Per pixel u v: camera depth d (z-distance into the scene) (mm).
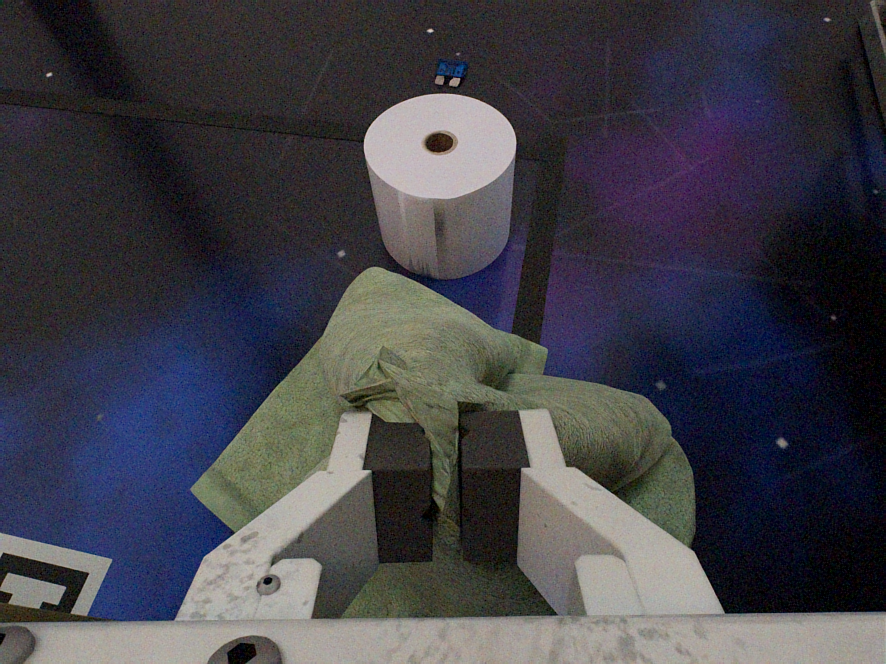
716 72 362
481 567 99
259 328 283
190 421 260
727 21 387
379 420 94
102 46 407
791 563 219
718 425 247
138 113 368
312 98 368
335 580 80
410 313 208
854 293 277
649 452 200
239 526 227
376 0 419
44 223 324
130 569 229
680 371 261
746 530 225
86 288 300
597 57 375
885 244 290
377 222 313
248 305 290
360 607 211
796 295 278
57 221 325
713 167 322
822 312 272
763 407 250
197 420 260
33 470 252
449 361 122
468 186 246
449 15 405
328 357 189
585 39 385
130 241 315
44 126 366
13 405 268
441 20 403
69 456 254
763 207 306
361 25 404
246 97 371
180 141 353
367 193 324
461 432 94
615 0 405
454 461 91
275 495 230
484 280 291
